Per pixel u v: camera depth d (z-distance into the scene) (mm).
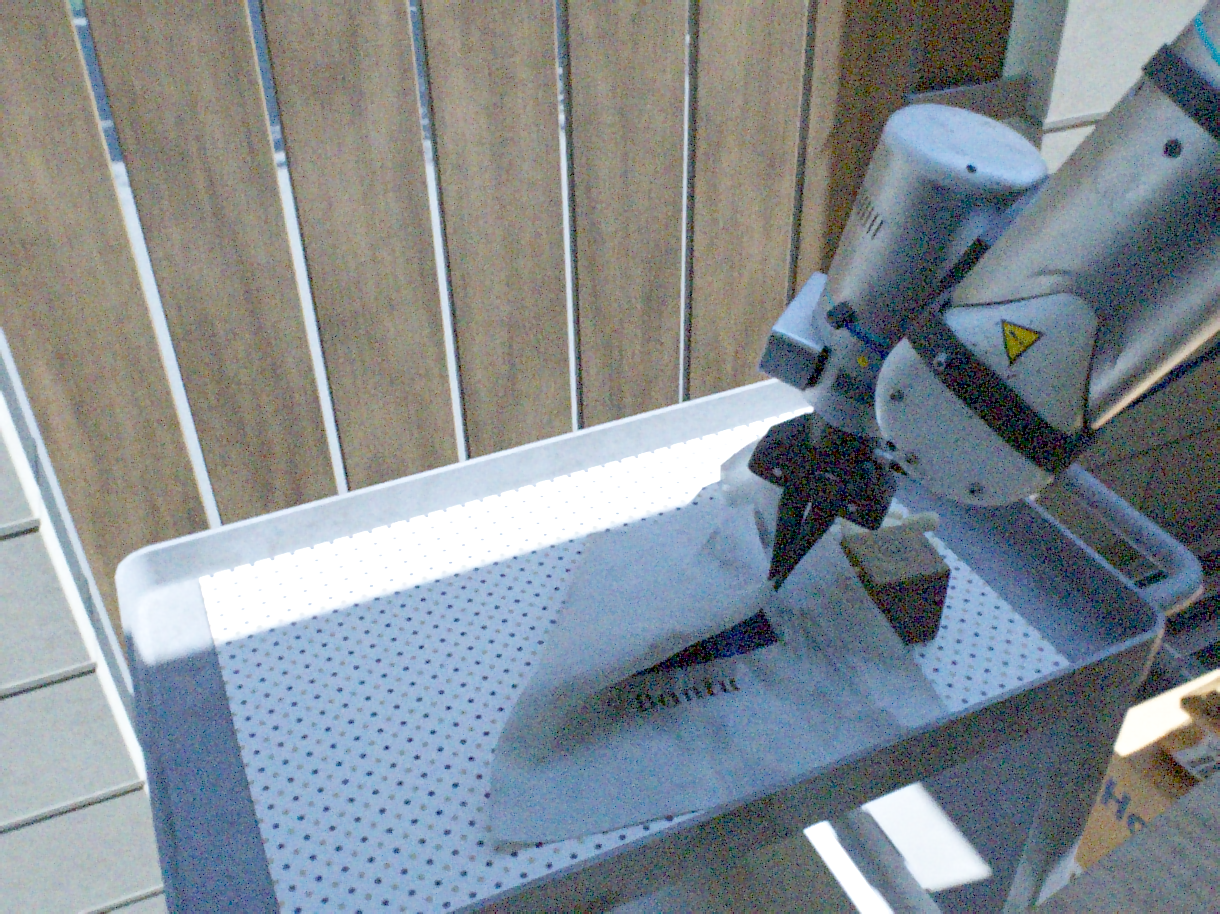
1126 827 1263
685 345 1413
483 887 776
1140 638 892
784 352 733
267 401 1208
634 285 1321
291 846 805
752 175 1306
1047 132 1388
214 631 983
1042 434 527
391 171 1129
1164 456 1879
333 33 1035
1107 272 487
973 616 977
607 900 771
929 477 576
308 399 1227
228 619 995
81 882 1398
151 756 819
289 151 1077
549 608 998
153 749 844
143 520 1222
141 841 1402
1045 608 987
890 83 1316
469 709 906
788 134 1296
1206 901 802
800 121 1311
